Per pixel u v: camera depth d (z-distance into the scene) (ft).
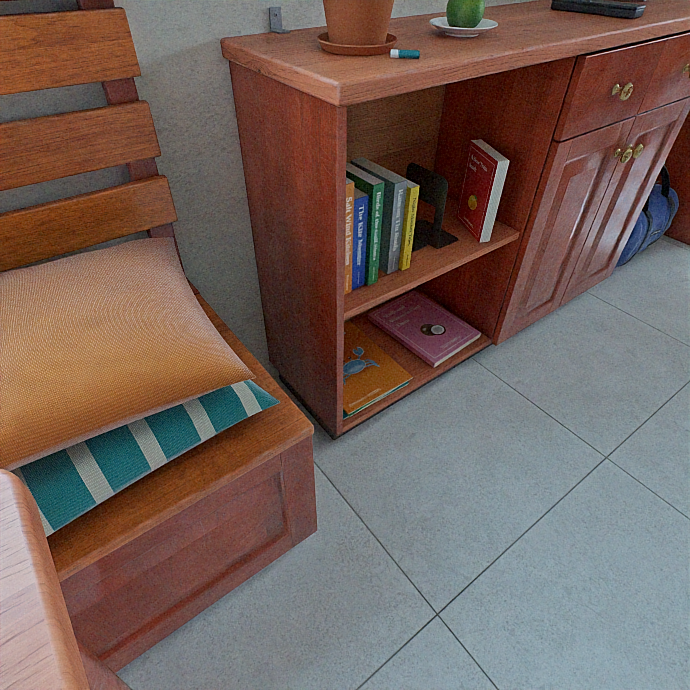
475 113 3.643
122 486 1.944
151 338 1.847
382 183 2.734
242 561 2.804
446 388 4.453
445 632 2.943
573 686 2.750
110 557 2.012
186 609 2.668
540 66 3.110
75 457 1.857
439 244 3.579
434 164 4.185
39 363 1.714
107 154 2.444
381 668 2.800
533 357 4.783
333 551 3.304
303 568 3.216
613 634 2.951
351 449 3.932
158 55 2.484
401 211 3.006
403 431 4.076
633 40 3.081
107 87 2.337
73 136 2.312
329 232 2.559
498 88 3.409
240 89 2.719
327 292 2.857
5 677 0.707
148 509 2.012
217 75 2.714
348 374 4.045
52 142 2.273
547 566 3.249
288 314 3.498
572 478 3.760
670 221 6.061
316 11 2.858
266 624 2.962
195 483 2.105
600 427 4.139
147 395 1.778
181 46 2.526
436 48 2.473
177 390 1.817
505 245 3.914
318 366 3.434
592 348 4.895
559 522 3.485
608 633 2.955
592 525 3.473
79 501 1.836
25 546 0.850
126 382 1.744
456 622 2.985
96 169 2.453
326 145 2.261
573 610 3.048
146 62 2.469
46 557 0.873
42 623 0.760
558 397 4.390
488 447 3.966
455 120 3.818
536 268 4.113
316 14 2.867
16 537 0.862
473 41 2.618
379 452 3.914
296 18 2.809
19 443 1.621
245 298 3.750
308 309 3.177
